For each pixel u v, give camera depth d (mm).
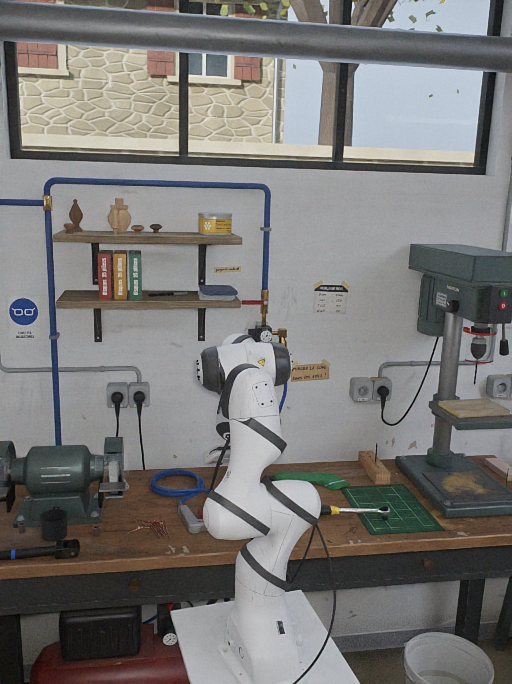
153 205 2033
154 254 2069
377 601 2522
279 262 2142
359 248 2176
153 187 2021
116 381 2146
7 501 1705
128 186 2008
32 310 2046
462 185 2184
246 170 2055
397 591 2526
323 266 2170
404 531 1794
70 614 1955
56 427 2094
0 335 2050
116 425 2182
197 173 2033
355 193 2130
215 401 2219
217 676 1337
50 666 2001
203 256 2091
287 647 1327
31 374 2095
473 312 1840
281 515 1314
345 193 2125
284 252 2137
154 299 1913
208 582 1727
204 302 1910
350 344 2252
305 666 1360
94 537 1725
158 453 2230
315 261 2162
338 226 2147
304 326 2209
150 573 1692
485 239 2243
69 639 1947
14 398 2104
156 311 2113
